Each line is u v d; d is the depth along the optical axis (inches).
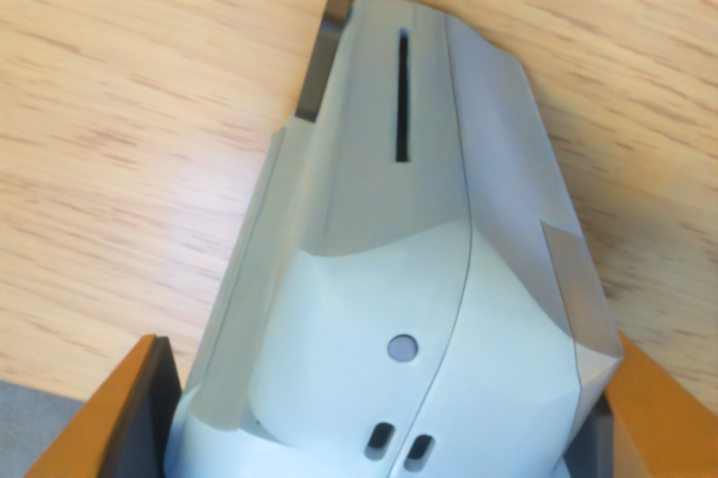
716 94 6.80
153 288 8.20
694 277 7.76
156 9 6.69
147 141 7.33
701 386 8.46
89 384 8.93
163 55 6.90
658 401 3.40
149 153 7.40
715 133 6.99
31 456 51.66
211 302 8.25
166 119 7.21
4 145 7.44
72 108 7.20
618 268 7.76
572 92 6.87
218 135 7.26
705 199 7.32
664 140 7.05
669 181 7.25
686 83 6.77
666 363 8.33
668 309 7.97
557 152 7.16
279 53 6.83
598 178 7.27
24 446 51.22
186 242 7.88
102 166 7.49
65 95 7.14
